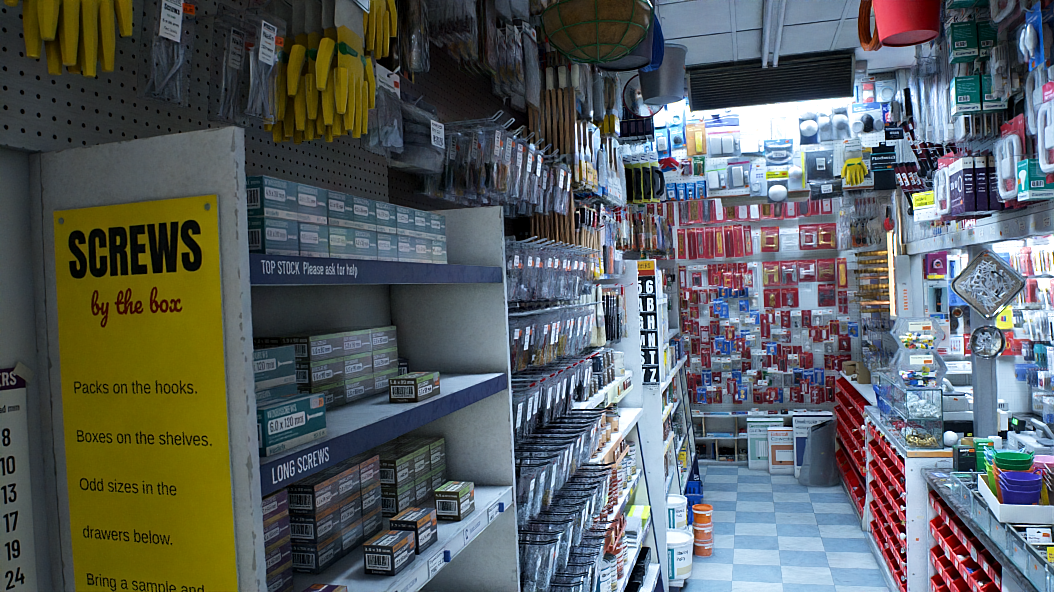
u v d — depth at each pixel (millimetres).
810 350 7649
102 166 962
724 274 7724
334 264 1129
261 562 919
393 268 1318
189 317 923
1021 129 2549
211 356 915
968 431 4009
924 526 3836
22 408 969
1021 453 2746
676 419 5909
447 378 1825
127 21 954
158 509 942
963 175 2979
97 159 965
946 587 3630
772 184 5466
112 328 957
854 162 5249
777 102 5106
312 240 1169
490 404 1912
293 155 1580
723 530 5670
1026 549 2571
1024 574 2365
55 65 880
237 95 1214
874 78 5379
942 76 3147
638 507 4041
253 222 1054
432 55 2324
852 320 7532
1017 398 7128
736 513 6073
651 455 4517
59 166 983
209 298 915
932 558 3746
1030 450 3223
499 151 2146
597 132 3392
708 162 5756
